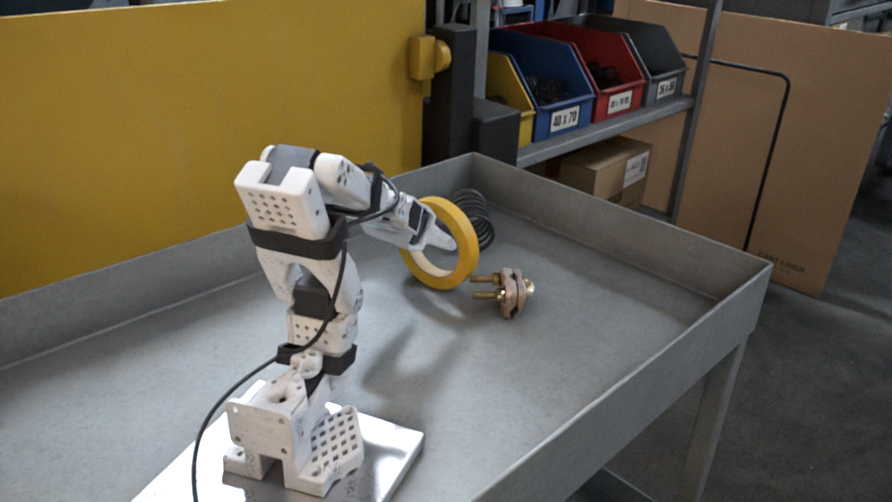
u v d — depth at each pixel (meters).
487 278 0.781
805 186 1.937
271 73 0.857
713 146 2.098
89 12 0.687
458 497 0.535
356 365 0.677
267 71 0.852
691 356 0.661
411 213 0.625
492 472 0.559
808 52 1.844
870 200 2.688
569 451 0.529
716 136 2.083
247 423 0.485
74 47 0.689
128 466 0.550
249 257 0.809
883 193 2.759
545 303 0.793
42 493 0.522
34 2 2.334
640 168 2.059
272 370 0.665
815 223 1.944
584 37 1.876
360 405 0.625
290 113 0.897
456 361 0.689
